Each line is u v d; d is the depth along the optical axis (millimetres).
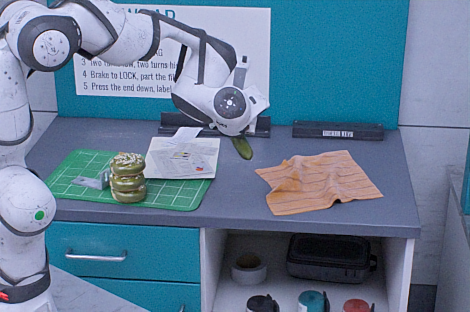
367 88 2513
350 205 2123
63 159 2367
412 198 2158
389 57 2464
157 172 2284
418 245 2781
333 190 2142
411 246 2073
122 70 2563
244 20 2456
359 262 2480
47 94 2668
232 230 2784
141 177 2116
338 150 2427
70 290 1916
